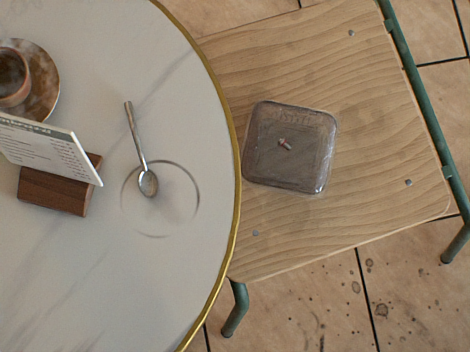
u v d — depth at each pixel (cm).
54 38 115.2
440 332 181.3
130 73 114.2
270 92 144.1
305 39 146.0
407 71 146.7
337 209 140.2
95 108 113.3
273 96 144.0
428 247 184.9
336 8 147.1
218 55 145.4
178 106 113.3
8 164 111.8
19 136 94.3
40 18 115.8
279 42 145.9
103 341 107.3
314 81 144.5
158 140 112.4
